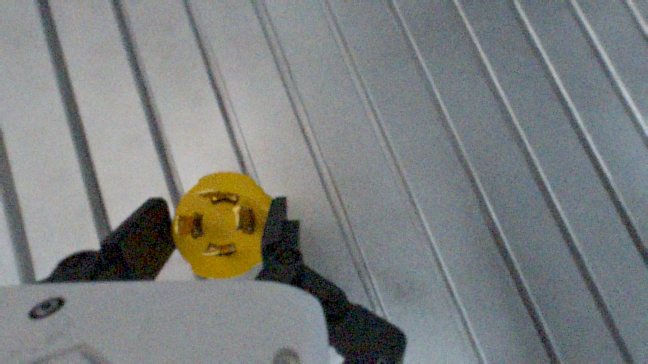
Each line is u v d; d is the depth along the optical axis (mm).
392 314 216
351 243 235
